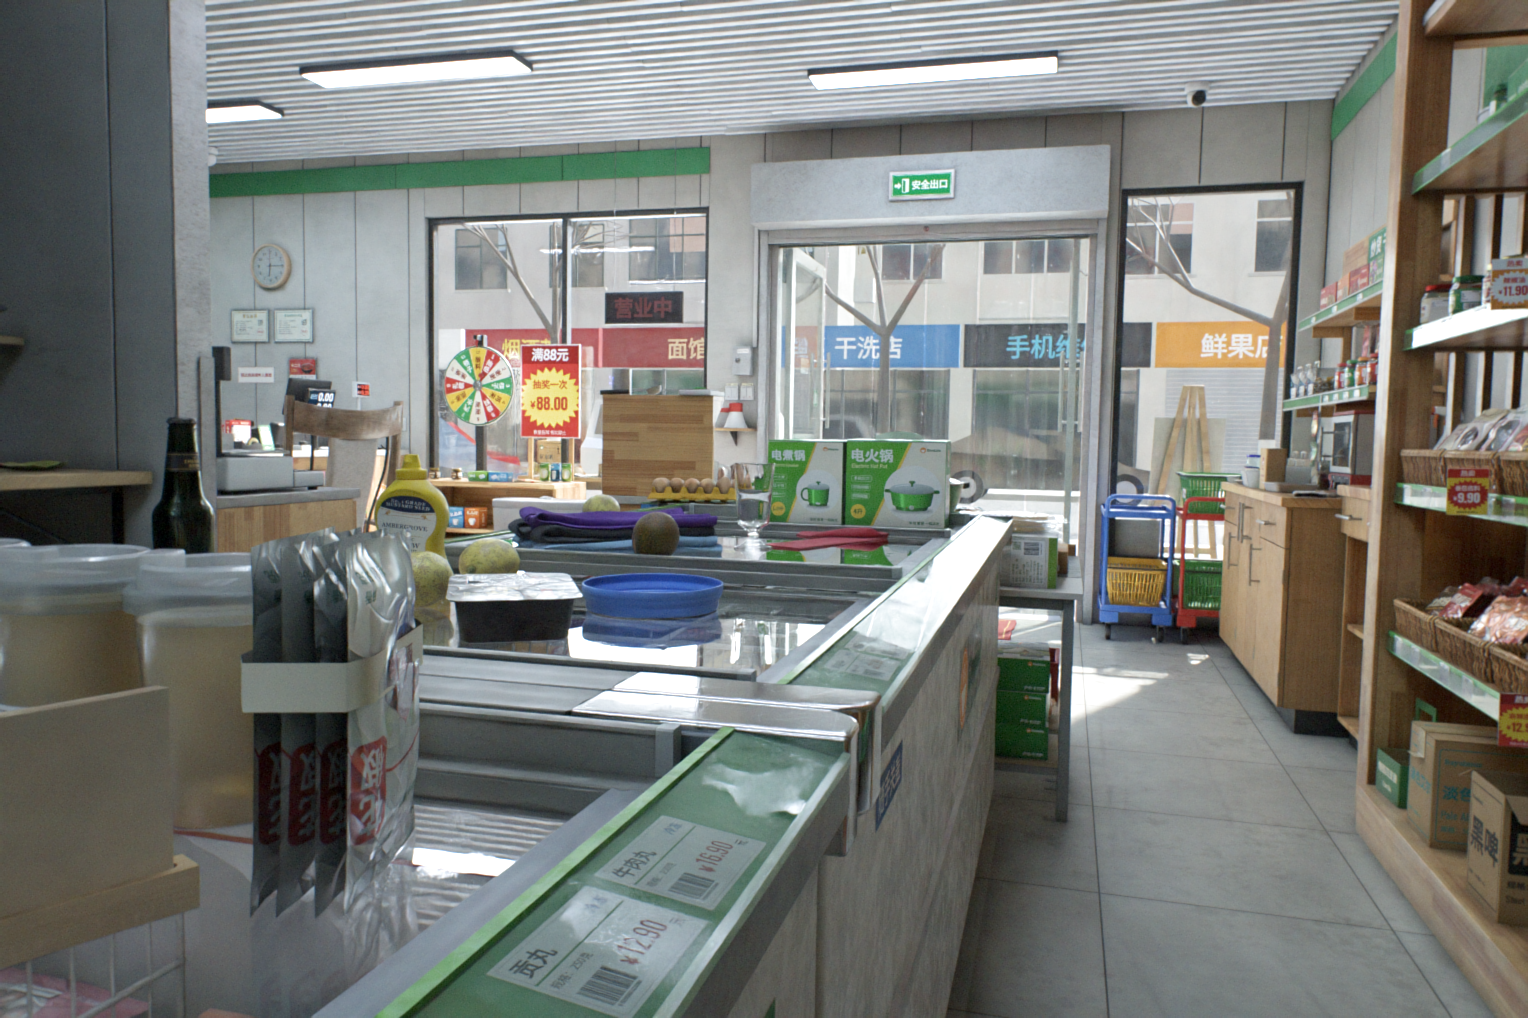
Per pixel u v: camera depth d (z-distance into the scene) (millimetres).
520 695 769
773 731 691
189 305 2541
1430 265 2737
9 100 2602
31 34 2573
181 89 2499
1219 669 4868
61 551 657
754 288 6446
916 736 1236
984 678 2352
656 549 1573
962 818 1906
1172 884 2481
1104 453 5987
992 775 2786
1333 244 5487
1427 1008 1957
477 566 1463
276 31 4948
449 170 6957
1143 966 2090
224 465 2771
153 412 2544
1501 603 2369
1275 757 3509
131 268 2536
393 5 4580
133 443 2564
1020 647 3053
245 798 591
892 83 5334
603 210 6725
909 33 4778
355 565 487
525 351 6863
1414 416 2766
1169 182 5816
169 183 2493
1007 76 5349
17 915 438
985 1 4422
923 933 1303
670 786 582
